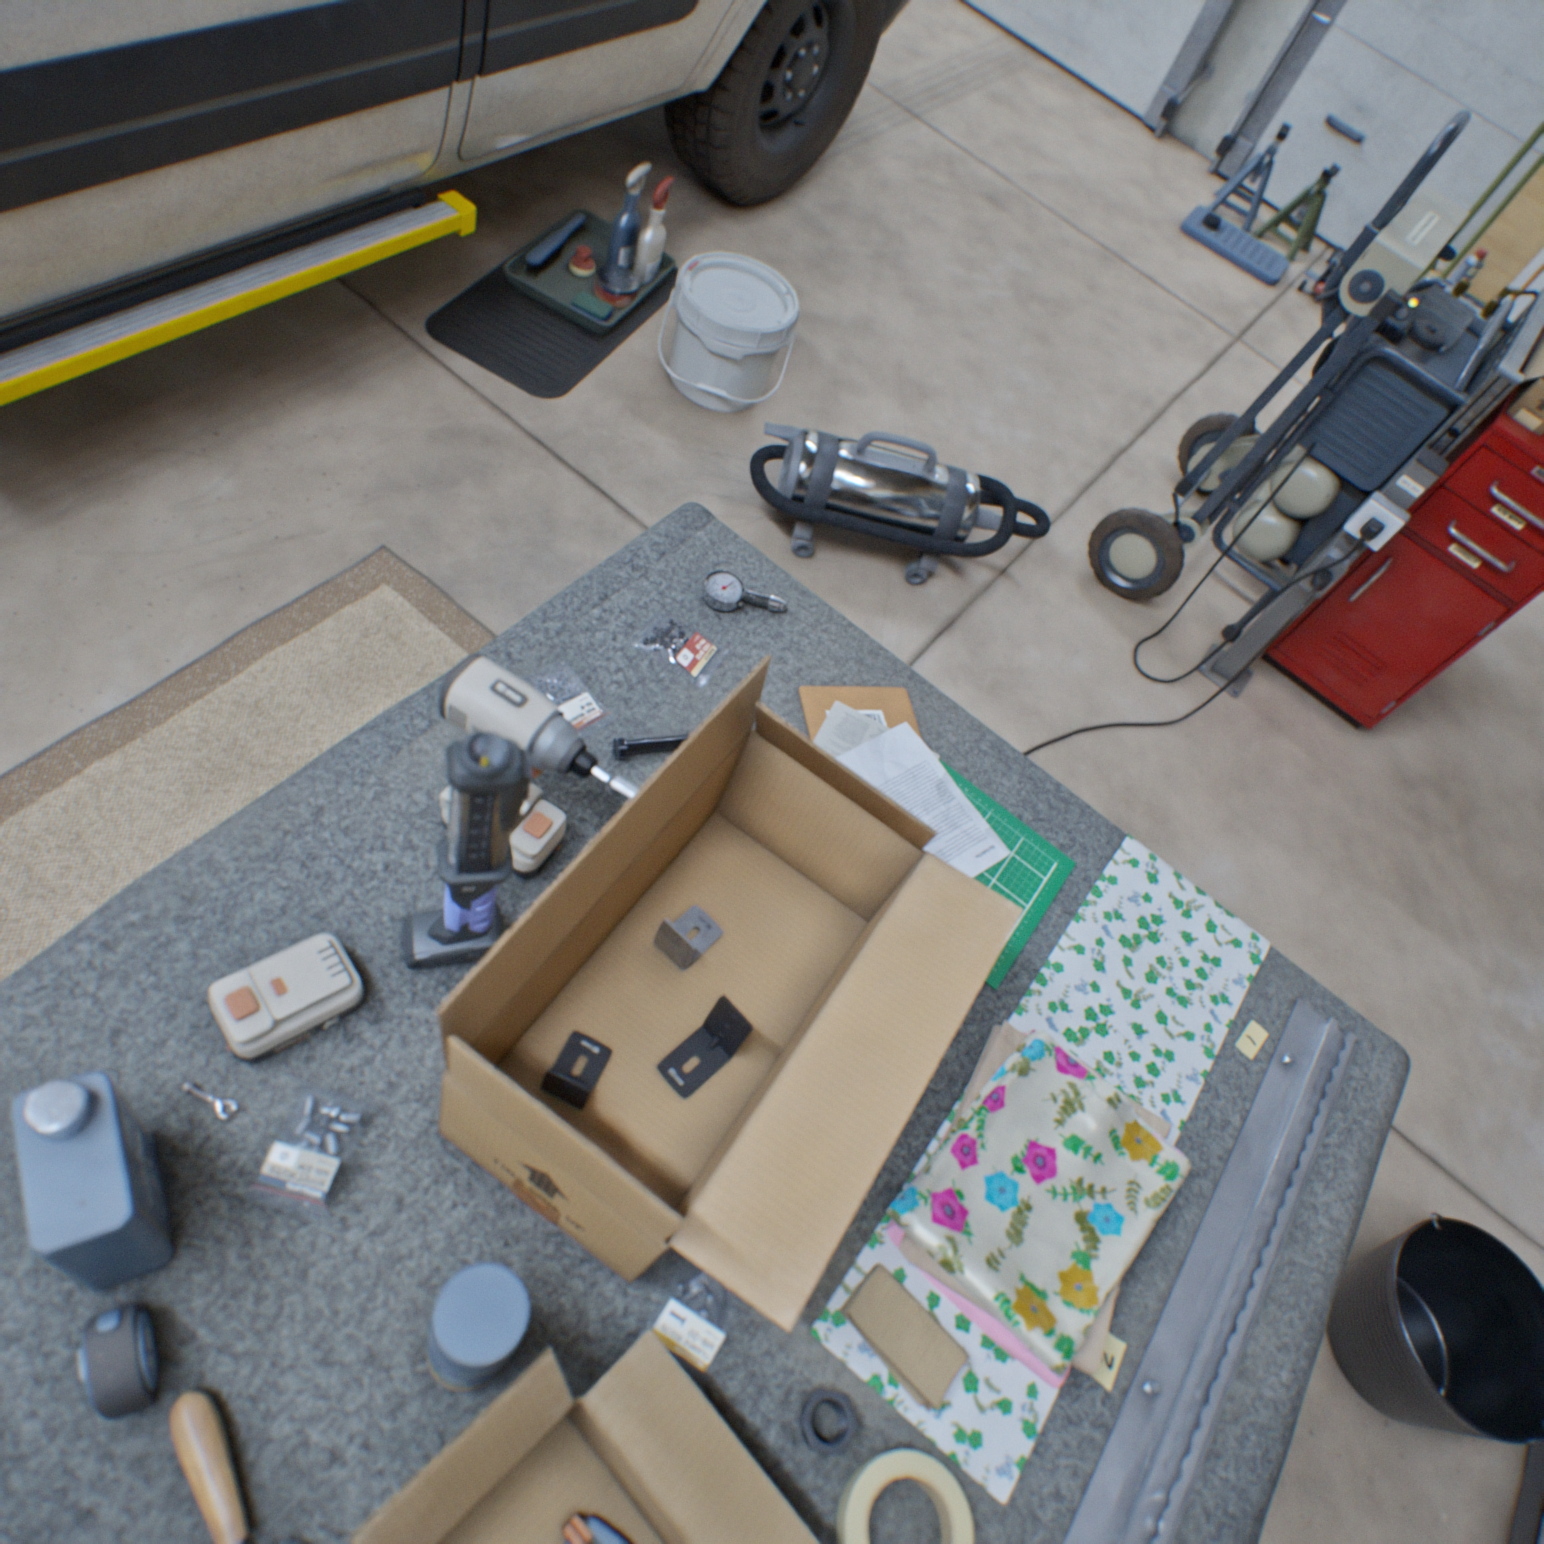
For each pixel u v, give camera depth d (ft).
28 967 3.210
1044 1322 3.289
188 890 3.418
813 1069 3.047
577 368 9.155
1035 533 8.786
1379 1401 6.161
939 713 4.681
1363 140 13.636
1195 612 9.704
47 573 6.809
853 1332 3.266
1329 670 9.143
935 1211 3.415
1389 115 13.348
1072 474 10.291
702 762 3.331
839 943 3.940
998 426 10.373
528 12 7.006
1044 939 4.211
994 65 14.692
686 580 4.687
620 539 8.280
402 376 8.562
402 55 6.487
